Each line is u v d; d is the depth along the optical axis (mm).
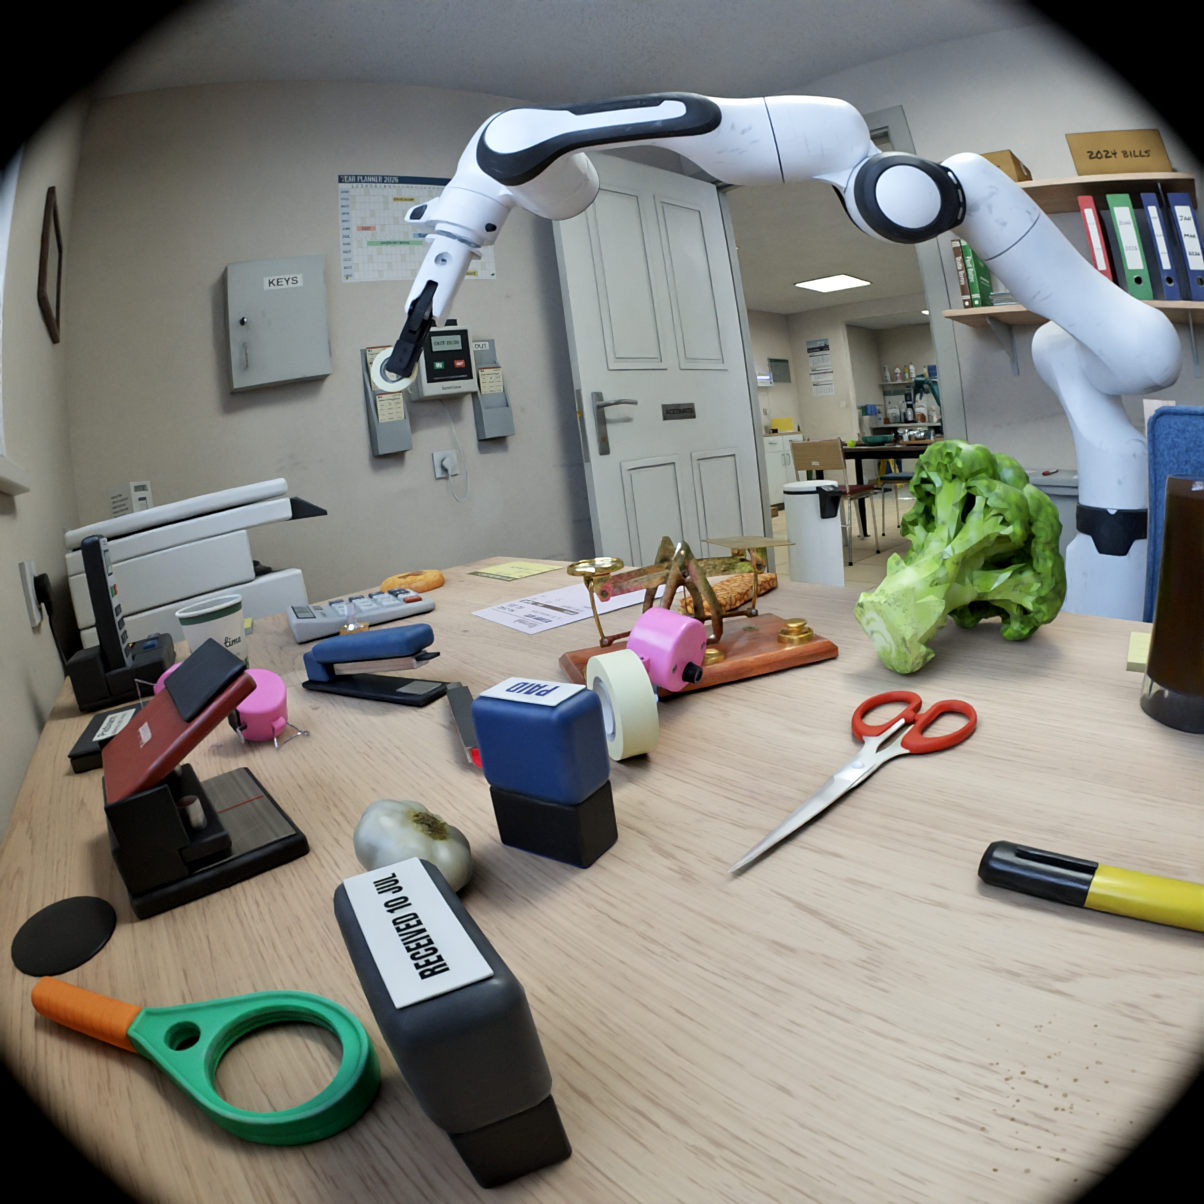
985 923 184
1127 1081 99
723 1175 117
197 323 1525
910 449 4016
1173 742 248
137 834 227
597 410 2192
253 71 1347
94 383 1357
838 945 194
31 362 750
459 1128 108
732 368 2635
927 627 389
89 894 240
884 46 1586
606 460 2249
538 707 251
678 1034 169
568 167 612
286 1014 174
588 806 260
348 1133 133
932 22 1349
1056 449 1790
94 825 311
